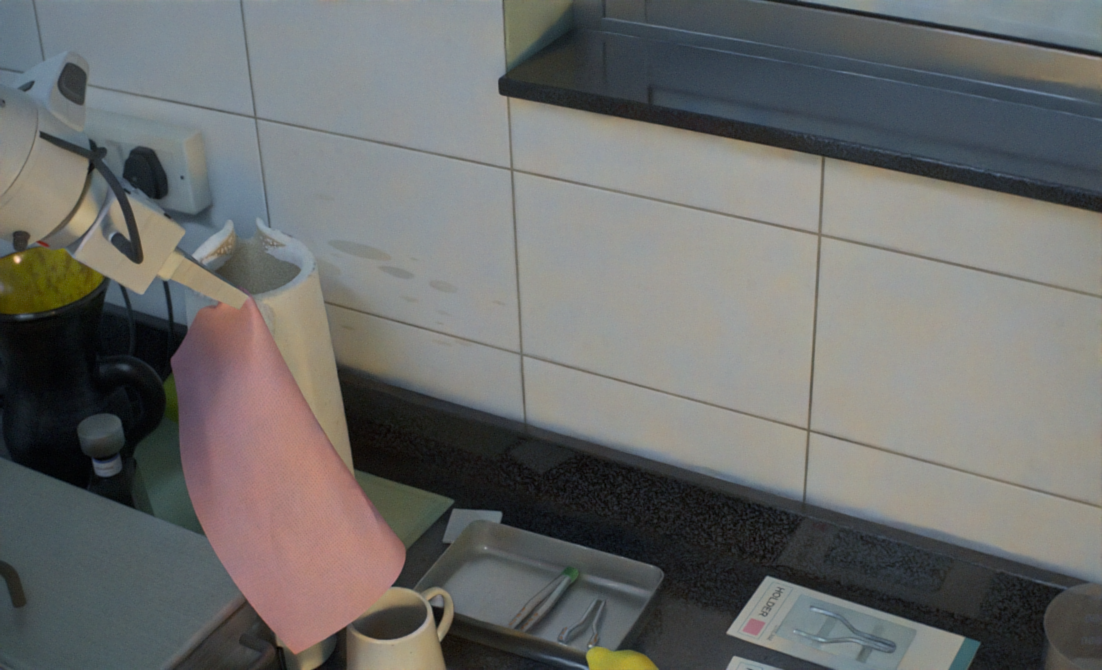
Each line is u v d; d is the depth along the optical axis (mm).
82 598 1250
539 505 1611
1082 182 1204
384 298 1649
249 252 1538
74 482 1565
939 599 1425
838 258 1358
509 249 1535
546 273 1526
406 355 1673
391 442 1689
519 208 1505
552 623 1457
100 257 1030
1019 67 1327
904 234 1315
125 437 1588
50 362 1505
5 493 1375
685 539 1546
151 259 1055
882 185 1303
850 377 1409
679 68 1423
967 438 1377
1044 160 1239
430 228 1573
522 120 1455
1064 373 1299
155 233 1048
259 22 1556
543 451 1584
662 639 1434
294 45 1548
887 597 1454
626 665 1309
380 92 1522
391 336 1670
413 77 1494
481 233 1543
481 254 1556
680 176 1399
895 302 1350
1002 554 1415
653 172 1411
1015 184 1220
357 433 1709
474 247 1556
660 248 1446
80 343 1513
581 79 1410
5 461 1417
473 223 1542
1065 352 1289
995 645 1402
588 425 1592
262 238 1516
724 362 1471
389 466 1679
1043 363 1304
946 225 1291
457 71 1465
